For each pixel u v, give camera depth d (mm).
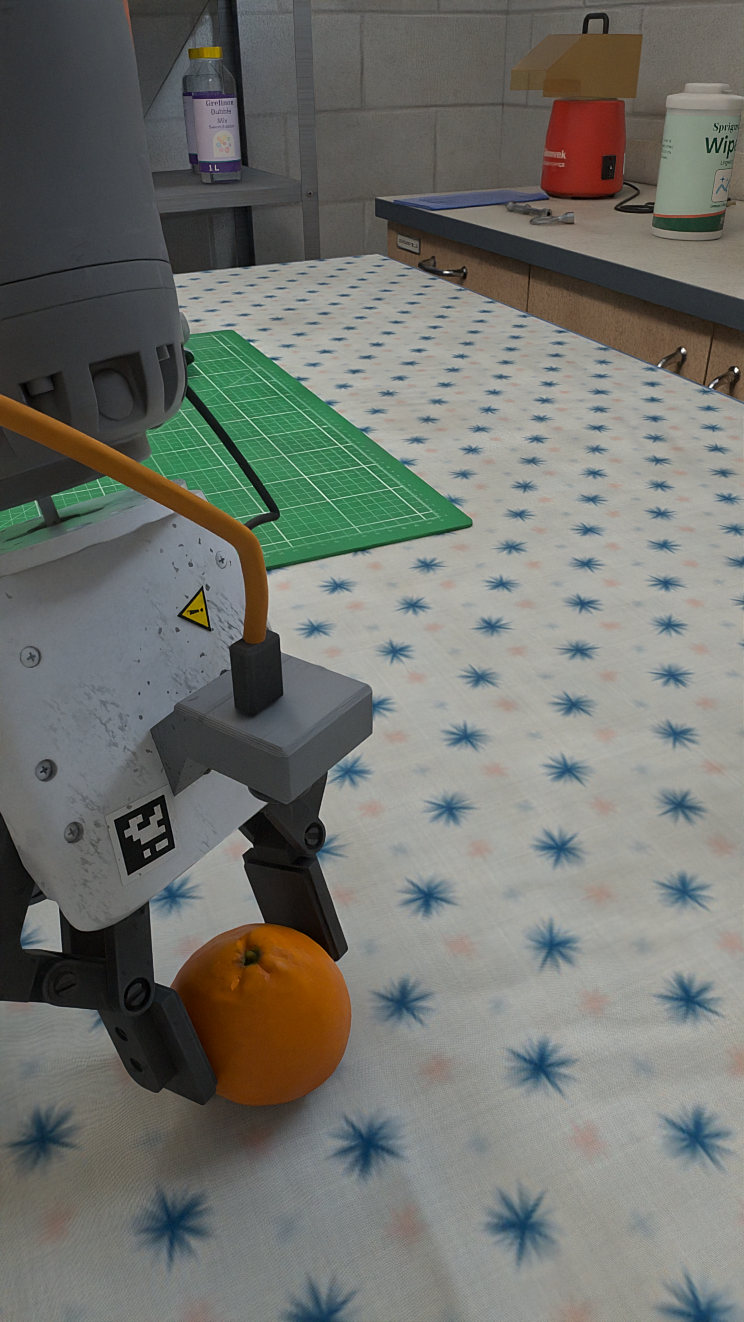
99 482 723
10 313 191
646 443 784
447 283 1321
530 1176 278
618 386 915
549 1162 281
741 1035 316
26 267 191
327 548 621
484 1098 299
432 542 634
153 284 219
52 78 187
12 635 219
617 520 659
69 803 230
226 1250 261
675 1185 274
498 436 802
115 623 237
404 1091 302
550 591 575
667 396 888
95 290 202
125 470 174
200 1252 261
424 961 345
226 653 268
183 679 255
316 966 292
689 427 816
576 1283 252
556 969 341
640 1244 260
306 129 1706
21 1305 249
